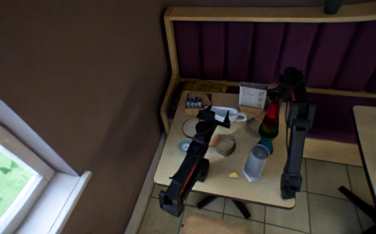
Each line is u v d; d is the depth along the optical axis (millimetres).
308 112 929
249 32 1701
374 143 1223
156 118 1978
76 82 1029
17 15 752
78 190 1084
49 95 899
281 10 1586
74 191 1084
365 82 1726
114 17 1241
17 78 771
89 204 1227
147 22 1614
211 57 1927
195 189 1182
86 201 1199
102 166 1298
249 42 1748
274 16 1549
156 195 1961
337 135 1608
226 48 1848
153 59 1779
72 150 1056
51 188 1109
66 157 1026
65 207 1040
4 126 888
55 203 1058
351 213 1700
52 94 912
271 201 1099
